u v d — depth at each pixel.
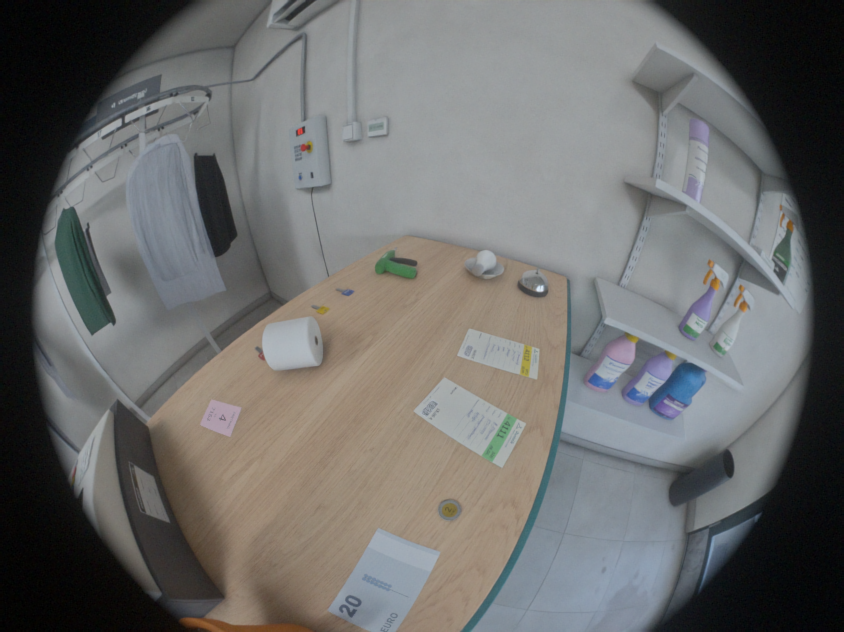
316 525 0.158
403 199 0.766
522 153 0.481
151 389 0.949
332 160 0.803
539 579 0.423
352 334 0.405
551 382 0.316
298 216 1.146
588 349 0.678
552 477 0.856
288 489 0.186
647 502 0.533
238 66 0.551
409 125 0.577
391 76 0.471
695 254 0.301
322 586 0.096
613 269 0.510
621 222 0.428
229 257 1.566
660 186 0.196
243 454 0.206
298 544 0.133
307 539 0.141
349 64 0.455
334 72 0.511
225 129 0.949
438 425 0.270
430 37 0.325
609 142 0.326
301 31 0.350
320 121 0.661
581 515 0.644
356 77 0.508
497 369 0.343
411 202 0.757
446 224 0.741
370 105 0.575
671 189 0.182
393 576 0.120
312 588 0.091
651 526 0.393
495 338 0.397
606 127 0.304
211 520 0.113
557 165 0.450
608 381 0.537
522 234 0.624
